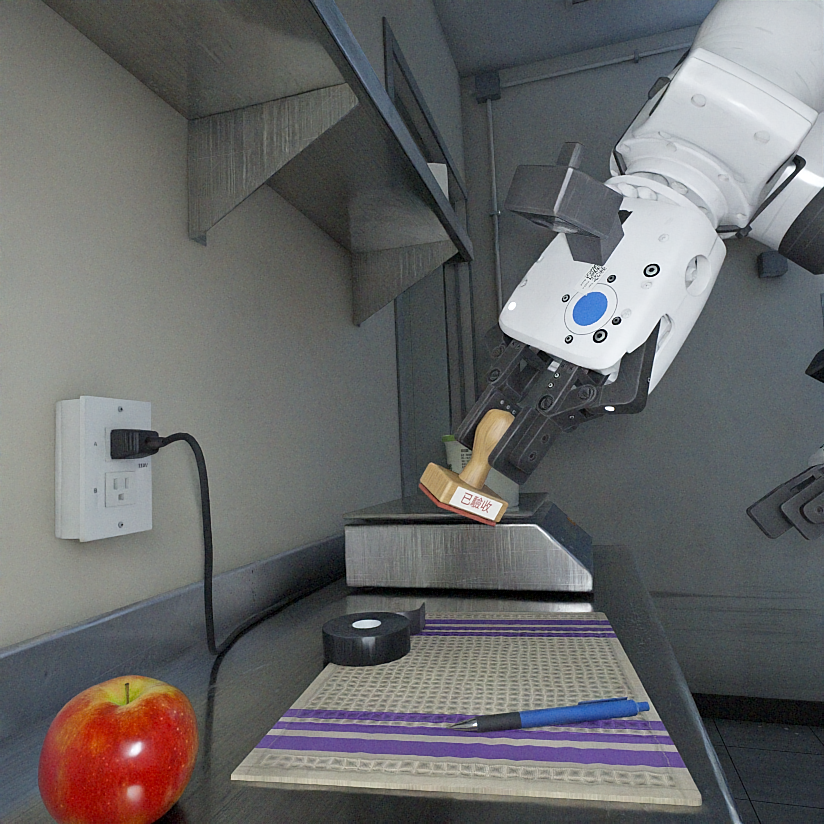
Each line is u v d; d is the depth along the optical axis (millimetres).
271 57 579
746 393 2089
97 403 488
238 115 660
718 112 259
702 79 255
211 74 601
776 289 2082
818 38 294
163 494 606
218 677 507
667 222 301
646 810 297
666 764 333
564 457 2257
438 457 2317
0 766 370
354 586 814
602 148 2287
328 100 627
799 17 293
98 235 544
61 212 507
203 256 696
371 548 806
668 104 273
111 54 565
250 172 650
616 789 311
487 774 331
